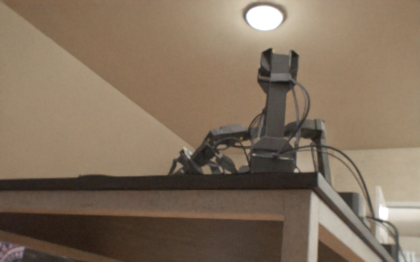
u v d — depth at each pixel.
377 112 4.759
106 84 4.991
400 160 5.510
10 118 4.698
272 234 0.865
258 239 0.943
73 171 5.736
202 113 5.408
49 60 4.433
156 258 1.667
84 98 4.982
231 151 6.532
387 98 4.450
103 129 5.463
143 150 6.109
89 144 5.530
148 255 1.601
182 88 4.861
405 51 3.683
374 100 4.524
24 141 5.006
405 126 4.980
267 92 1.173
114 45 4.223
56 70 4.553
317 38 3.682
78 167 5.728
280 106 1.029
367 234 0.784
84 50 4.387
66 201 0.731
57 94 4.769
